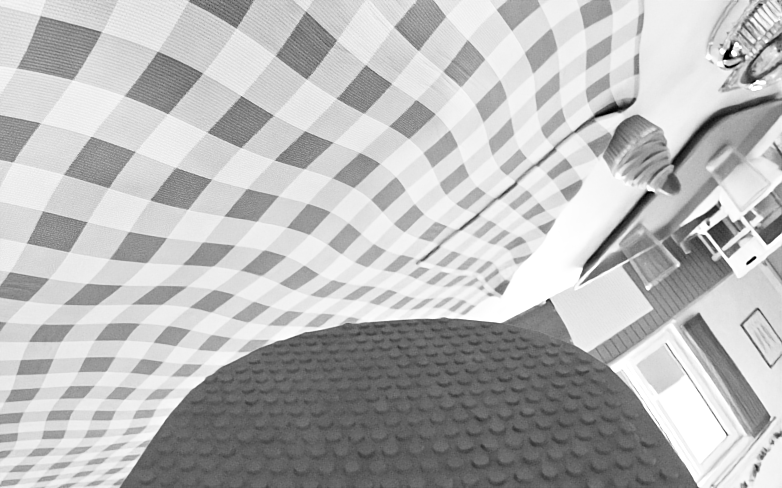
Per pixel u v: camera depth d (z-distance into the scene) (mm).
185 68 175
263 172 247
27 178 172
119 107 172
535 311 1491
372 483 73
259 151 234
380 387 99
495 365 103
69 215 200
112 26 144
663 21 306
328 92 224
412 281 475
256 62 190
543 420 83
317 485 73
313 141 247
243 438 85
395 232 374
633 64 333
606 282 4225
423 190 343
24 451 366
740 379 3876
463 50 241
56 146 169
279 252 317
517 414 87
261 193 260
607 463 71
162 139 197
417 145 295
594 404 85
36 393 302
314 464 78
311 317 429
